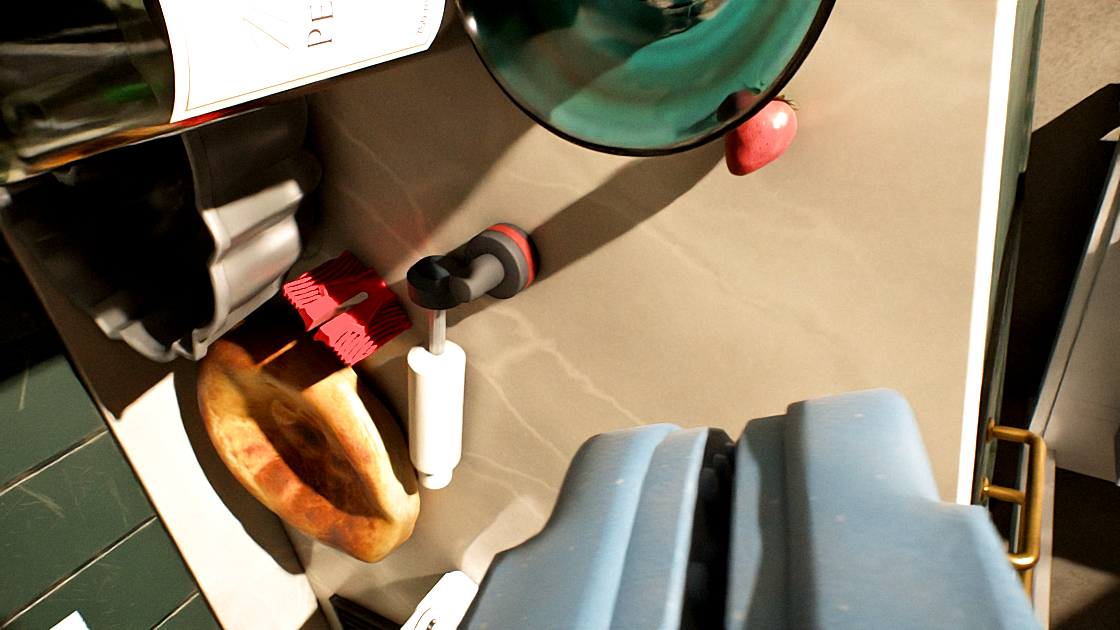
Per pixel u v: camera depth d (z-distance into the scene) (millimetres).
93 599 568
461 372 399
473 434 445
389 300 416
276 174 349
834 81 233
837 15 224
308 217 392
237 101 193
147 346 422
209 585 644
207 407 545
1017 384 1150
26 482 521
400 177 372
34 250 447
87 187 476
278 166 351
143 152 377
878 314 262
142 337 427
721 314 300
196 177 299
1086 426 977
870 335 267
